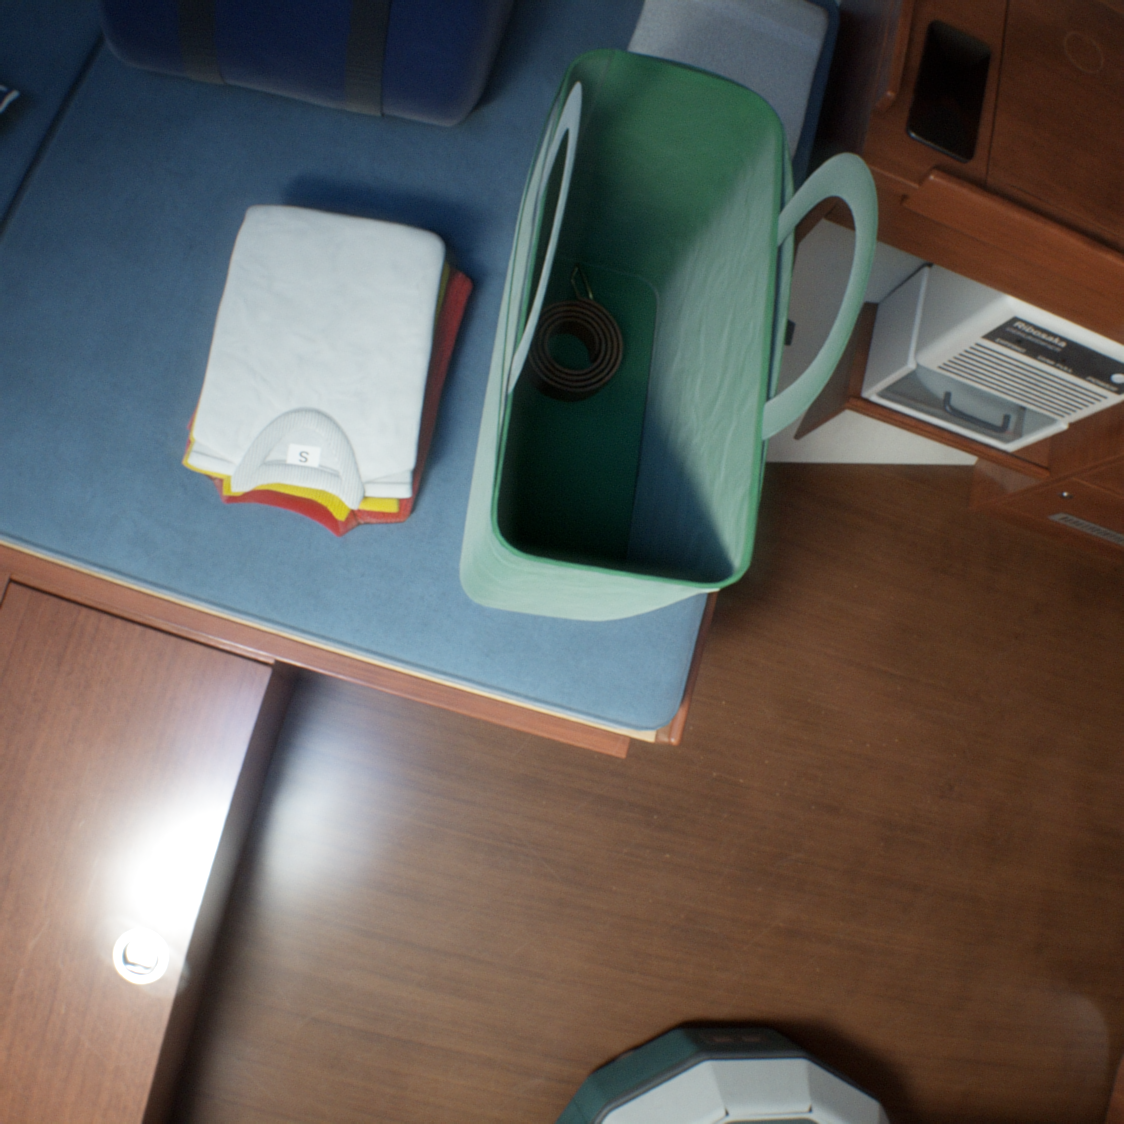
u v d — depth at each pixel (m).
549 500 0.857
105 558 0.771
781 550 1.624
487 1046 1.354
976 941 1.563
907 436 1.678
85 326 0.797
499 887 1.409
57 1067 0.868
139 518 0.780
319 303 0.769
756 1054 1.269
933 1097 1.489
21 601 0.958
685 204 0.798
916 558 1.681
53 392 0.781
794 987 1.477
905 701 1.621
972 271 1.017
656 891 1.461
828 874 1.529
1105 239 0.934
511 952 1.393
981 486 1.698
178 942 0.926
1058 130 0.950
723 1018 1.442
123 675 0.969
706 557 0.646
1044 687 1.691
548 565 0.551
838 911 1.520
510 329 0.650
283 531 0.806
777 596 1.606
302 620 0.799
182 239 0.831
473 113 0.925
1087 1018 1.581
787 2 1.017
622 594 0.615
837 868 1.534
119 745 0.954
